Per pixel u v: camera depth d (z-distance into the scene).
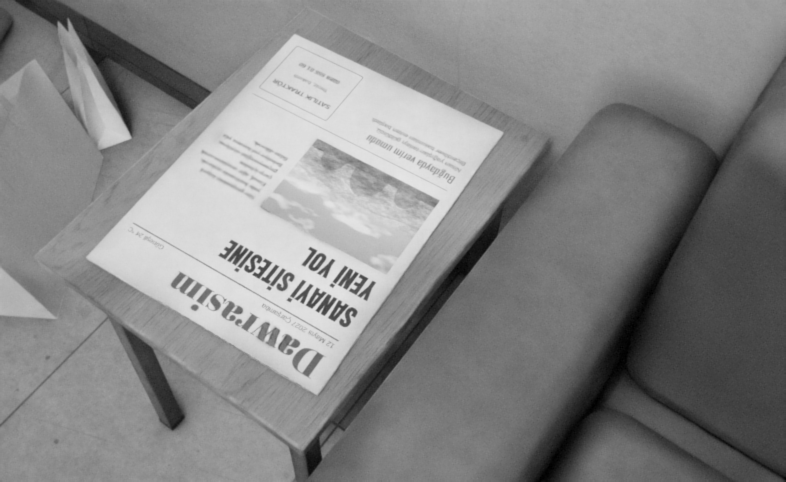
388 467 0.764
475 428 0.783
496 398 0.798
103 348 1.455
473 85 1.180
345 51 1.150
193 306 0.951
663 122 0.972
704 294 0.800
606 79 1.032
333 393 0.906
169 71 1.665
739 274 0.763
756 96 0.924
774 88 0.766
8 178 1.386
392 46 1.225
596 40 1.001
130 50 1.701
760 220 0.719
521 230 0.897
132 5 1.583
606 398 1.111
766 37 0.869
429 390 0.801
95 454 1.363
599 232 0.891
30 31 1.821
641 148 0.946
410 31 1.181
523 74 1.109
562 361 0.822
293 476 1.348
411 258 0.985
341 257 0.985
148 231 1.000
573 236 0.888
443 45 1.161
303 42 1.152
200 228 1.003
